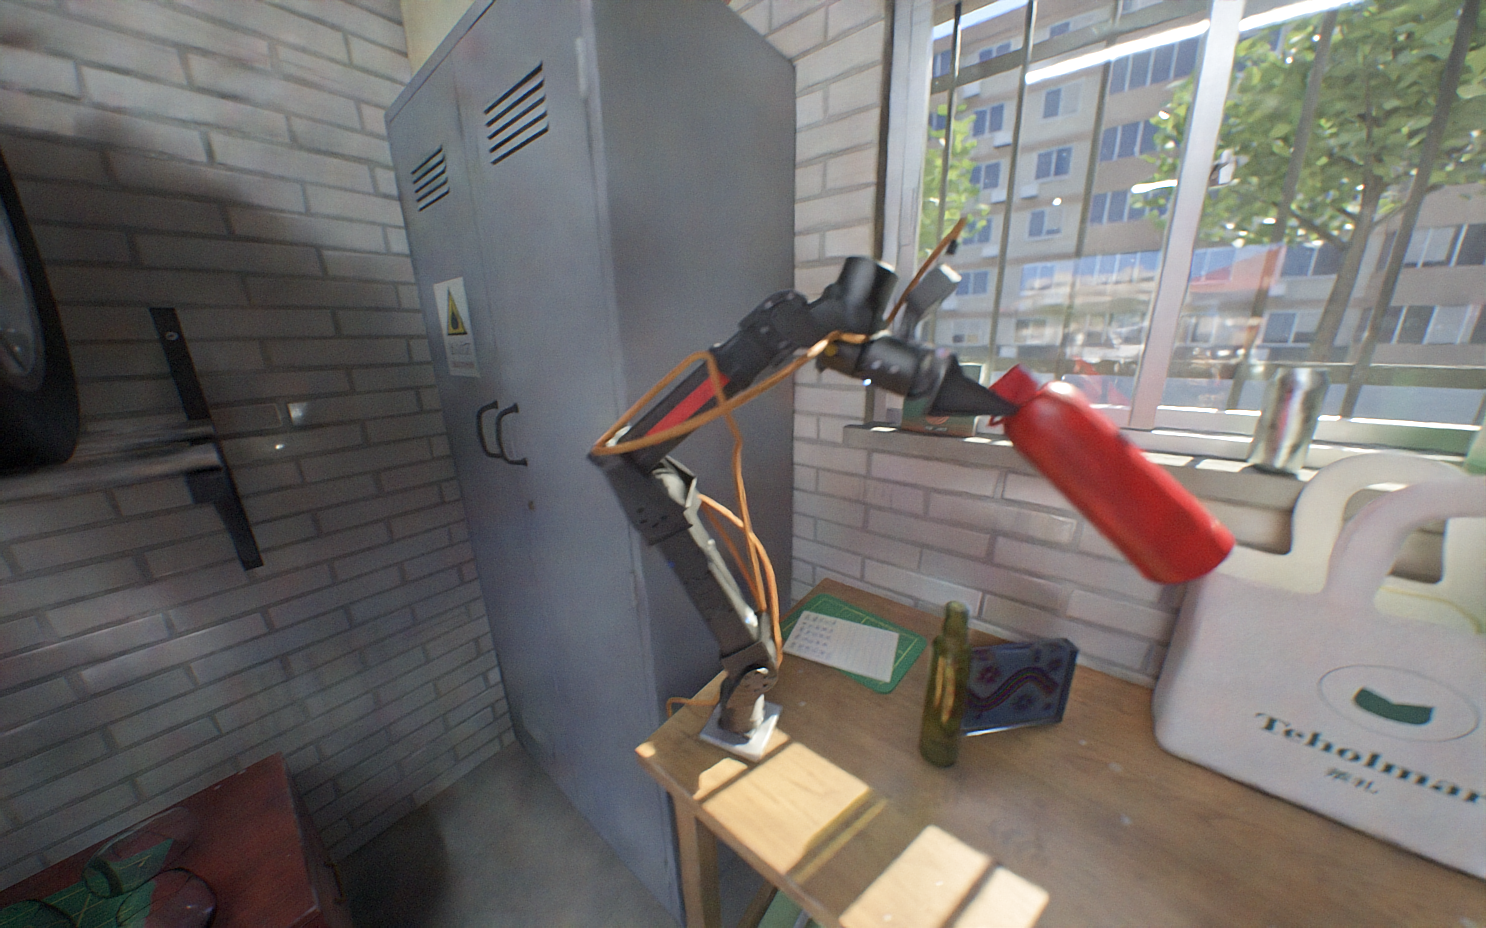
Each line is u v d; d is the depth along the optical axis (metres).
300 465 0.915
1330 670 0.436
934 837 0.463
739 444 0.464
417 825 1.155
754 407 0.851
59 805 0.709
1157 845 0.446
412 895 1.000
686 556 0.504
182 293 0.750
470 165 0.726
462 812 1.191
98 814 0.746
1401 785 0.418
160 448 0.757
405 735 1.153
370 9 0.885
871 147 0.763
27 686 0.672
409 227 0.957
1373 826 0.436
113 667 0.743
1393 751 0.417
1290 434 0.523
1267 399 0.541
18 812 0.674
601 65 0.502
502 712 1.369
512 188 0.662
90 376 0.686
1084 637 0.730
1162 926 0.381
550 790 1.254
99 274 0.676
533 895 1.005
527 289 0.700
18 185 0.604
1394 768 0.418
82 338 0.673
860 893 0.416
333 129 0.872
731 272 0.738
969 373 0.745
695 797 0.511
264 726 0.920
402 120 0.858
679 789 0.524
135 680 0.768
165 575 0.783
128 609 0.750
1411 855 0.420
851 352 0.443
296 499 0.915
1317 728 0.451
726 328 0.750
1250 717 0.488
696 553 0.504
